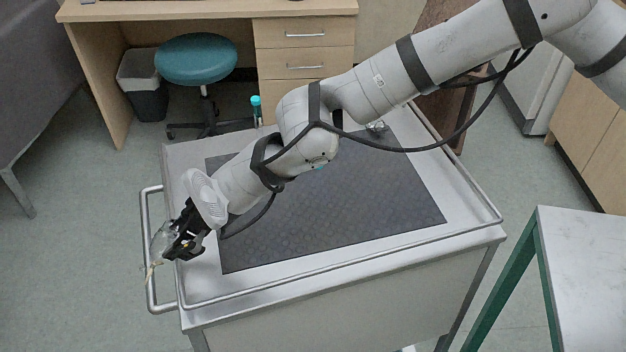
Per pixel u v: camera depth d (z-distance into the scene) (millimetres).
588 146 2006
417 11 2542
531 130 2377
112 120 2256
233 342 831
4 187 2175
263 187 630
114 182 2199
